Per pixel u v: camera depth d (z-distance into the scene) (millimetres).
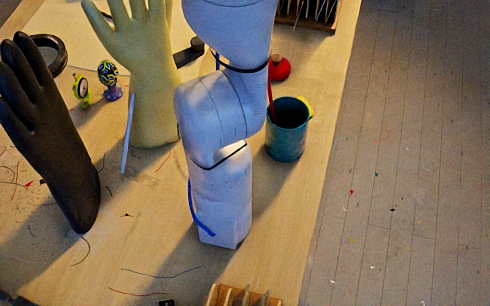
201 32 471
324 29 1150
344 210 1923
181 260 840
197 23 463
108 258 841
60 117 744
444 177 2008
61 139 748
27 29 1163
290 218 885
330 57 1108
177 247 853
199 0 435
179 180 928
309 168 944
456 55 2400
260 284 817
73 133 789
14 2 2627
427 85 2288
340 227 1883
